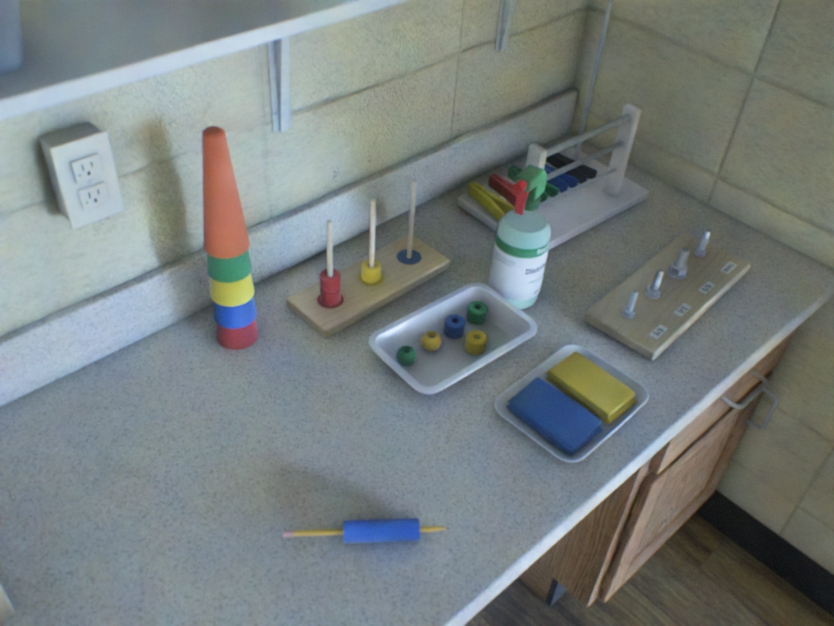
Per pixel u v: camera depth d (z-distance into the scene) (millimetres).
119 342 1195
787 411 1666
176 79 1054
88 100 986
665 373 1238
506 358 1240
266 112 1184
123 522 991
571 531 1590
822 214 1434
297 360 1210
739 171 1515
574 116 1743
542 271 1294
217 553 967
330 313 1261
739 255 1473
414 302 1323
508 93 1568
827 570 1767
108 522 989
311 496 1034
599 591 1654
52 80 685
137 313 1189
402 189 1466
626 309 1292
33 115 950
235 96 1131
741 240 1508
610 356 1258
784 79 1382
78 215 1013
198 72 1071
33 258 1047
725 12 1408
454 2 1334
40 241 1041
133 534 979
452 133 1513
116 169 1062
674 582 1835
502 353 1200
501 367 1225
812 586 1812
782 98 1399
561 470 1089
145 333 1221
